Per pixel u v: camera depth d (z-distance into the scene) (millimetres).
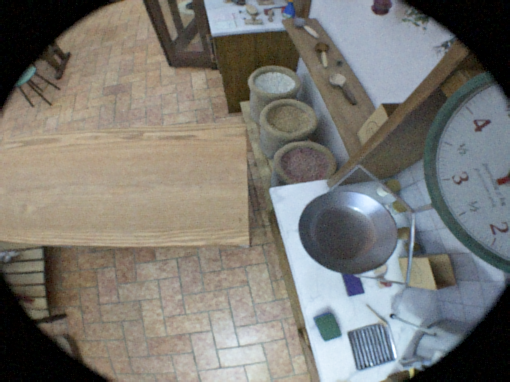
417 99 388
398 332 729
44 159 962
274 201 903
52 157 965
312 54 1051
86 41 2630
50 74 2400
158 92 2243
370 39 830
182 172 942
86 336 1439
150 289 1583
